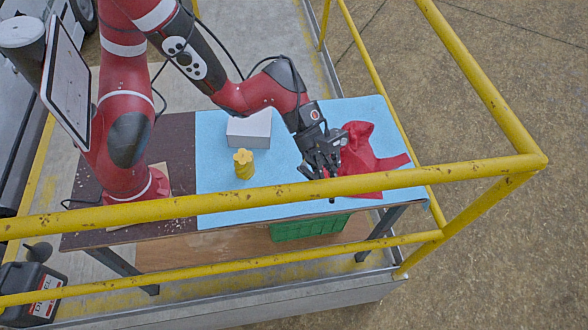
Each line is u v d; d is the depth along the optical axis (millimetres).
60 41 653
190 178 1115
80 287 1092
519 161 819
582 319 2267
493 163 812
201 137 1212
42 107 2530
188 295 1652
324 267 1764
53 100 565
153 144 1187
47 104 547
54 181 1974
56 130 2187
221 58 2677
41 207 1877
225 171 1134
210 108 2365
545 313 2277
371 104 1345
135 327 1582
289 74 750
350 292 1785
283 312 1985
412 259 1542
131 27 753
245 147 1193
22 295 1070
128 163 807
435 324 2203
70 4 3172
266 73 758
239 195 727
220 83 722
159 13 577
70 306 1597
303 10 3123
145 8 562
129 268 1311
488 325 2216
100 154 791
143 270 1458
